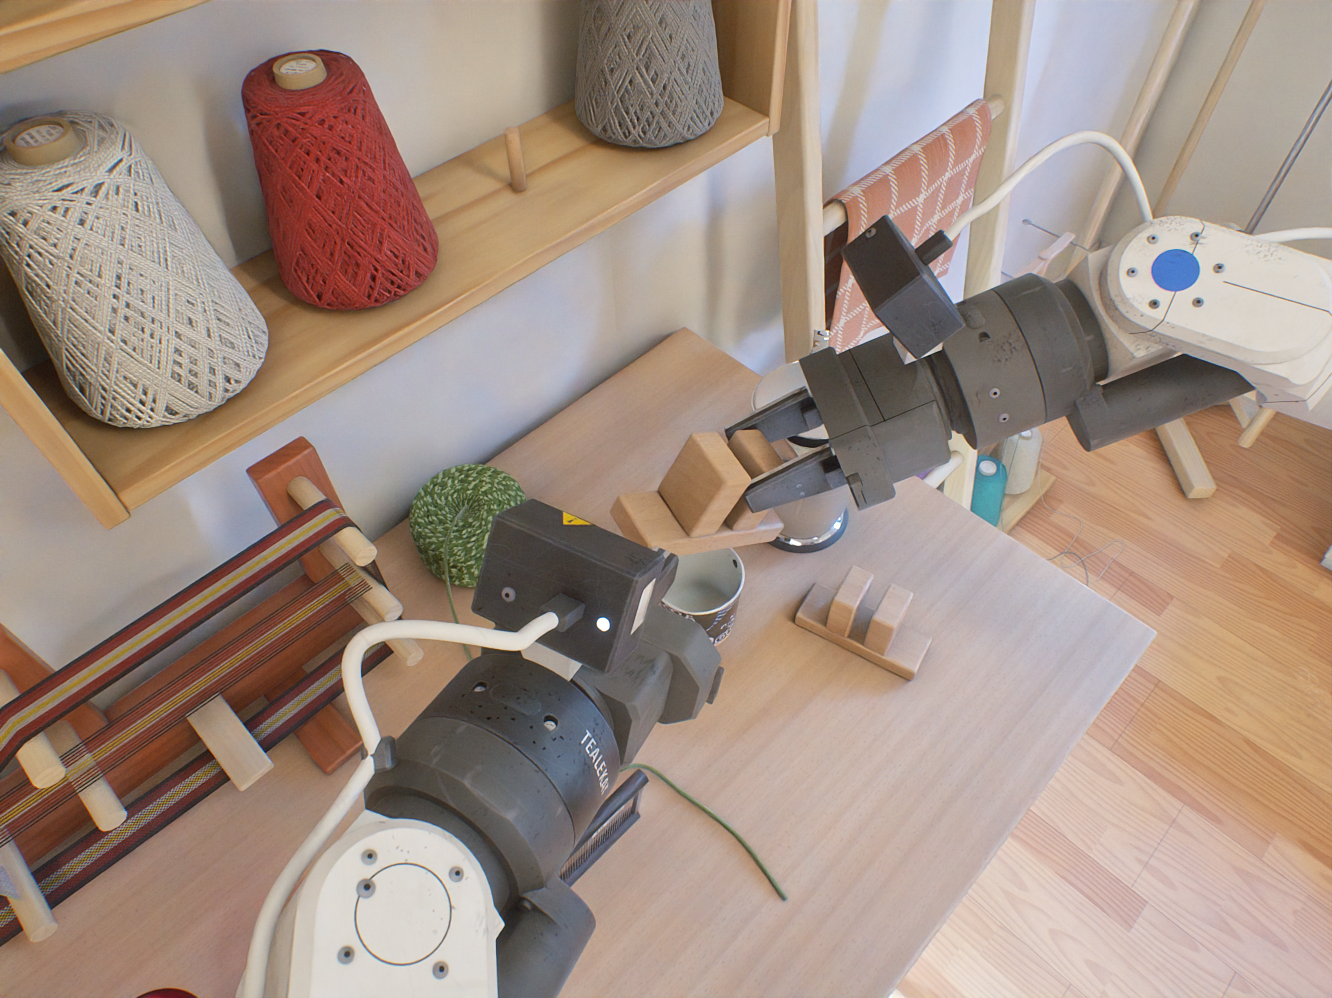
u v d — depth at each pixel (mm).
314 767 782
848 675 831
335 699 822
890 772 774
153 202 496
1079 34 1555
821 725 801
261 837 746
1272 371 468
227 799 766
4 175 456
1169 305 477
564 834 363
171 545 770
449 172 743
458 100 730
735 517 583
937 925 699
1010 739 791
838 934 696
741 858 731
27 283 492
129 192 484
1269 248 469
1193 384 507
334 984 268
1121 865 1491
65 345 515
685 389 1062
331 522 665
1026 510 1911
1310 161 1951
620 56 699
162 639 606
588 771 378
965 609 873
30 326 591
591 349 1046
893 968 681
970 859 729
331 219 576
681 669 437
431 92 708
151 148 584
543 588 362
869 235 502
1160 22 1812
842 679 829
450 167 747
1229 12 1902
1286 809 1545
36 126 476
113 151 472
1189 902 1455
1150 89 1532
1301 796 1559
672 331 1149
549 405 1048
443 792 341
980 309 523
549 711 376
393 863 297
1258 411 1760
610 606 353
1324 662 1716
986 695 817
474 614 875
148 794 718
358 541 656
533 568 362
